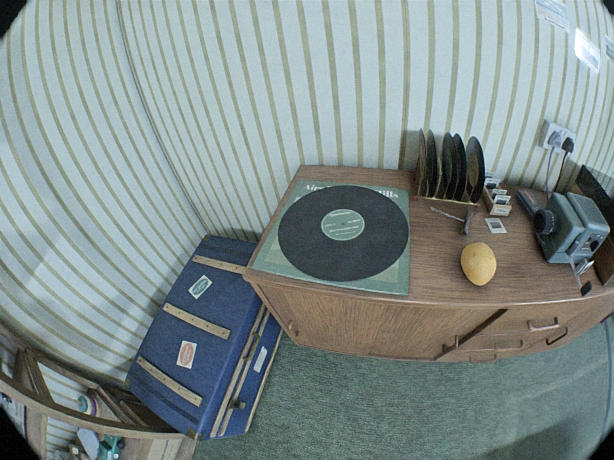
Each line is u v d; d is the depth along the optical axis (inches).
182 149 32.52
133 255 29.30
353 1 14.00
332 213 21.22
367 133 24.44
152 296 33.09
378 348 27.06
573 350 20.63
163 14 15.70
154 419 20.73
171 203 37.36
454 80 16.99
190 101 25.72
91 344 18.73
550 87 11.83
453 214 19.57
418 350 25.22
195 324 26.89
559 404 13.81
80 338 17.02
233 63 21.10
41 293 12.00
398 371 32.92
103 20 12.07
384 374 33.03
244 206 39.02
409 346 24.31
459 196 18.86
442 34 13.98
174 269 38.94
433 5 12.01
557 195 12.22
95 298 21.30
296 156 29.15
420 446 21.47
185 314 28.08
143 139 28.72
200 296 30.58
